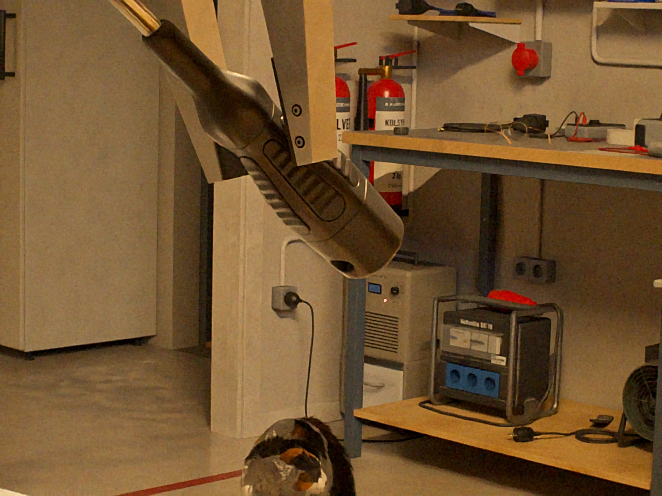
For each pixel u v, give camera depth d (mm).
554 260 4875
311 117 481
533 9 4859
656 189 3888
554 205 4860
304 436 3760
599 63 4704
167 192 6146
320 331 5062
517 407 4739
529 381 4592
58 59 5811
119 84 6006
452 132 4666
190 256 6208
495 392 4557
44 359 5940
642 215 4637
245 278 4819
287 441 3718
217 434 4923
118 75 5998
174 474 4467
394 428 5057
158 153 6167
